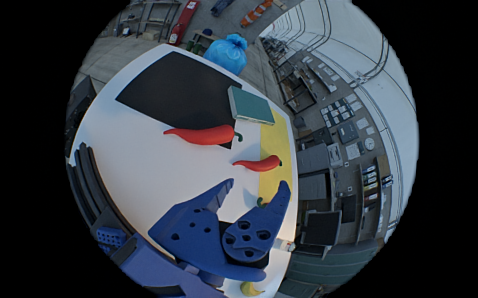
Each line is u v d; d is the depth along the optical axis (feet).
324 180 3.966
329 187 4.425
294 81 10.207
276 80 11.097
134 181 0.322
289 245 0.461
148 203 0.330
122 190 0.247
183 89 0.689
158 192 0.395
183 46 3.974
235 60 2.498
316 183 4.290
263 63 11.453
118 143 0.304
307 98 8.869
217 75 0.995
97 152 0.166
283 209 0.180
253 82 6.785
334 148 4.391
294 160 1.364
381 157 1.730
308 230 2.248
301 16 8.971
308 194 4.399
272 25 33.995
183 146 0.583
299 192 4.912
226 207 0.598
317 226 2.105
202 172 0.601
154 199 0.364
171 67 0.665
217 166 0.677
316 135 6.067
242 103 0.940
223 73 1.074
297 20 11.882
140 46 2.030
